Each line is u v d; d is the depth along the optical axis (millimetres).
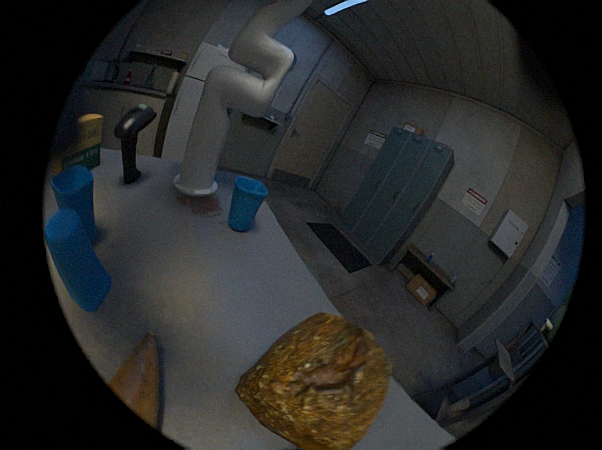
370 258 2169
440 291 1711
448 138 1829
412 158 1871
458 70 1179
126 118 148
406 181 1919
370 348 125
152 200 241
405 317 1324
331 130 3143
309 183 3653
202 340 121
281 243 363
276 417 58
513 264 1005
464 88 1399
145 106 187
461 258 1591
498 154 1259
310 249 1713
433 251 1904
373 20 1189
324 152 3381
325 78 2400
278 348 118
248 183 330
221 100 270
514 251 1027
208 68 1093
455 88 1552
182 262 191
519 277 788
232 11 1012
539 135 666
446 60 1173
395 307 1420
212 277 203
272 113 2368
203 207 324
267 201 2206
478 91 1218
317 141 3134
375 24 1253
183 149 1439
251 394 73
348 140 3278
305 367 96
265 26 209
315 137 3056
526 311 648
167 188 299
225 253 256
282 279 272
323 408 64
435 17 642
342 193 3254
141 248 158
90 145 125
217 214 330
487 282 1242
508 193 1165
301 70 2126
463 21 452
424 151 1750
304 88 2356
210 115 272
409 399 117
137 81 918
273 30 228
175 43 933
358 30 1529
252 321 178
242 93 279
